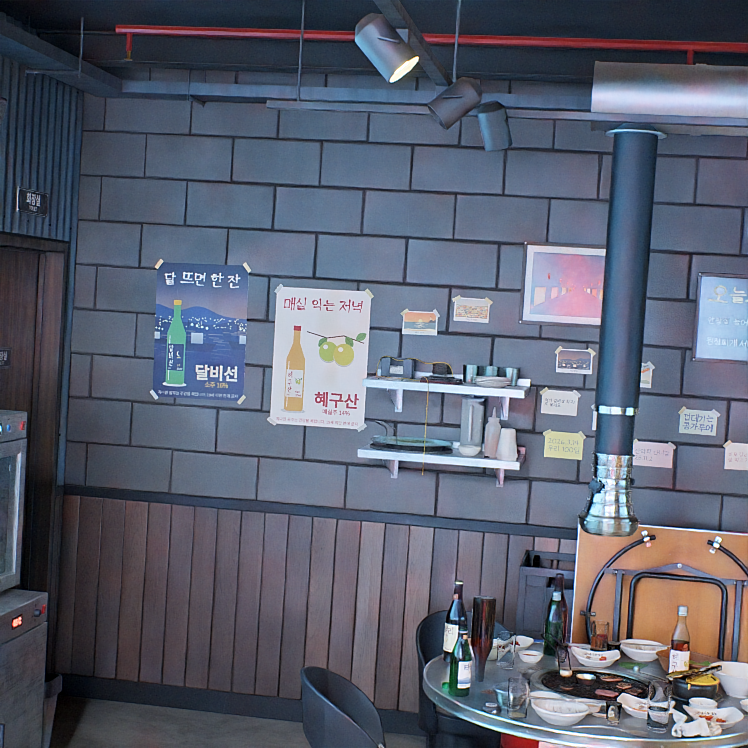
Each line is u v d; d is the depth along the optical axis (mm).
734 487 5795
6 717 4510
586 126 5844
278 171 6075
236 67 5541
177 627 6227
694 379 5806
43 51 5077
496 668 4534
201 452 6184
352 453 6065
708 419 5801
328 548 6097
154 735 5839
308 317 6073
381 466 6049
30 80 5664
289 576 6132
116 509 6255
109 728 5895
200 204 6139
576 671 4549
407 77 5964
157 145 6162
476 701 4130
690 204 5787
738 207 5755
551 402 5908
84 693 6313
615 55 5319
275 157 6075
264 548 6146
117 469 6249
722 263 5771
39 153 5816
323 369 6070
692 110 4182
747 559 5355
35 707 4741
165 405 6203
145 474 6228
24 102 5606
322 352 6068
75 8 5199
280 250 6086
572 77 5304
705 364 5797
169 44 5614
